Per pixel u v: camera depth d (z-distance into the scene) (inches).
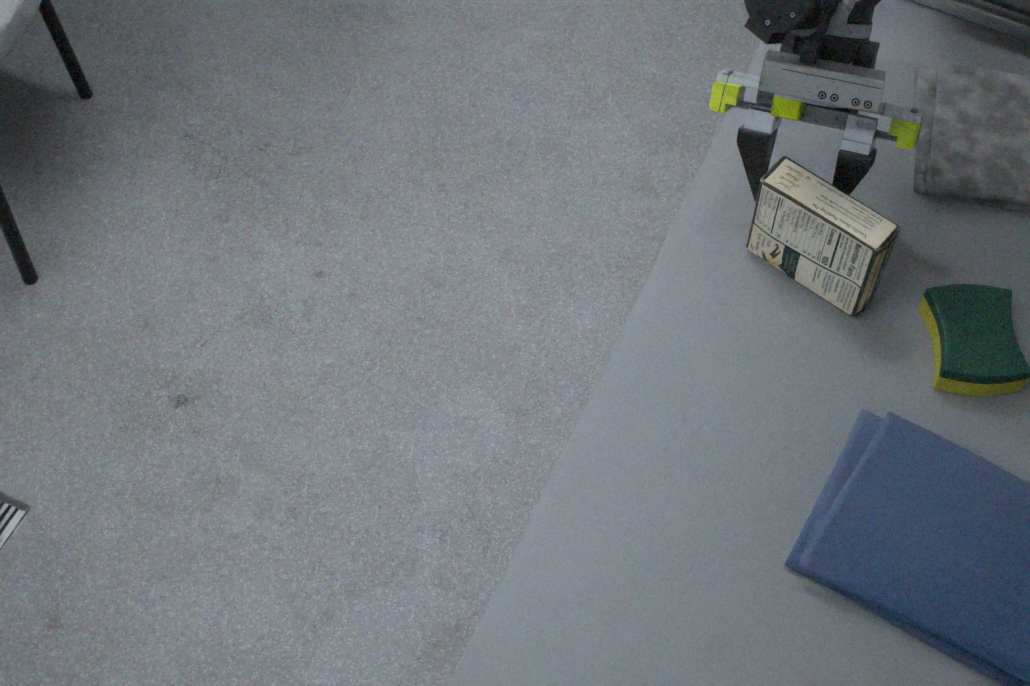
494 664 35.73
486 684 35.41
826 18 37.91
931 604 36.18
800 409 40.41
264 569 75.50
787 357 41.46
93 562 75.47
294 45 98.87
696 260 43.49
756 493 38.78
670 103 96.44
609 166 92.93
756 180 42.62
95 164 91.98
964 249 44.02
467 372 83.19
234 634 73.30
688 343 41.66
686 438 39.76
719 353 41.48
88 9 100.58
